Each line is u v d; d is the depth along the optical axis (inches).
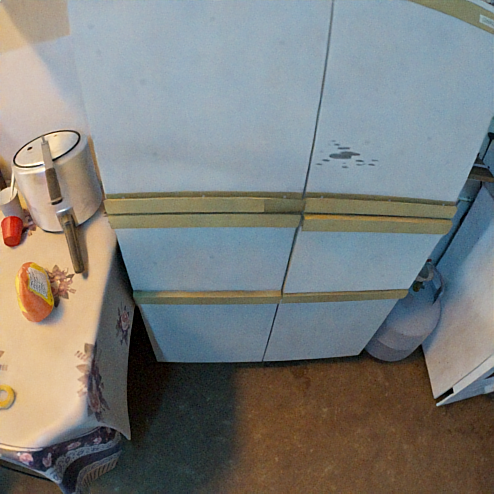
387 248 34.08
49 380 26.62
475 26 15.35
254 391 57.06
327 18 17.73
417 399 53.08
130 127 24.82
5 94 33.82
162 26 18.76
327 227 30.94
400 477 44.11
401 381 55.84
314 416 53.45
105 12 17.66
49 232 37.63
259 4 17.44
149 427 53.19
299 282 38.64
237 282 39.47
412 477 43.63
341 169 27.38
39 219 35.86
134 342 63.44
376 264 36.14
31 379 26.58
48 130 38.50
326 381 57.41
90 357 27.40
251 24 18.60
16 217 36.18
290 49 19.83
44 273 31.06
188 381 58.56
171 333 48.87
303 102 22.95
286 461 48.75
